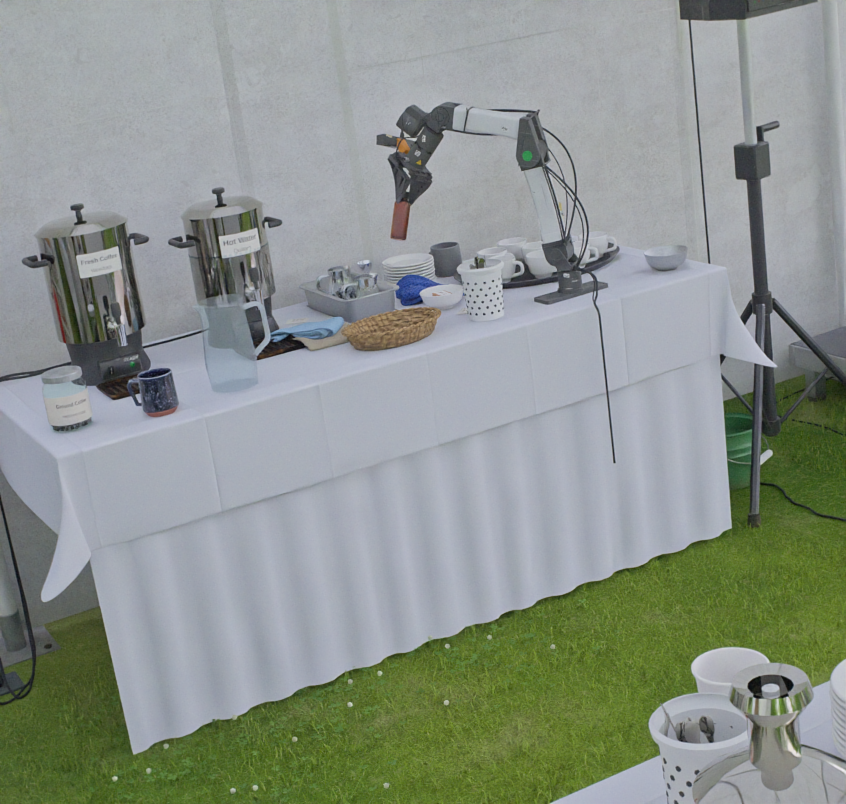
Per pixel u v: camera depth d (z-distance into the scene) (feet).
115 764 11.829
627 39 16.185
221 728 12.292
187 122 14.112
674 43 16.448
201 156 14.242
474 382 12.681
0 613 14.065
